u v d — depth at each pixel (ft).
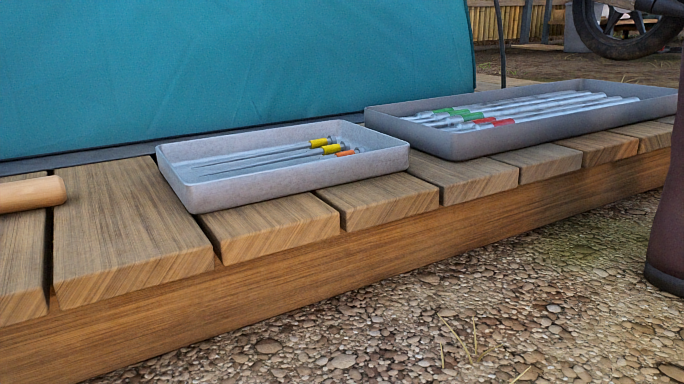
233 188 1.463
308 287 1.676
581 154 1.990
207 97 2.373
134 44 2.208
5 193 1.439
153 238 1.301
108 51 2.157
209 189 1.426
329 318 1.631
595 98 2.803
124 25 2.188
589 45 8.510
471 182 1.696
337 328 1.578
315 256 1.652
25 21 2.005
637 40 7.817
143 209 1.498
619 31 16.658
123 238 1.305
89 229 1.365
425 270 1.917
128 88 2.201
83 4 2.110
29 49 2.012
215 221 1.399
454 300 1.715
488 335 1.527
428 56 2.979
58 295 1.109
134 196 1.608
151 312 1.411
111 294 1.168
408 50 2.907
